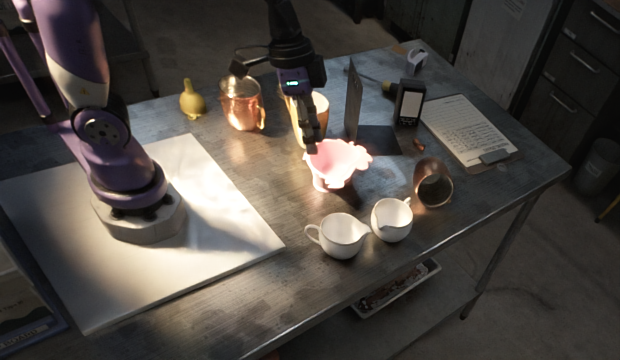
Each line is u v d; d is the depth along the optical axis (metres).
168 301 0.770
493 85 2.723
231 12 2.749
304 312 0.828
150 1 2.599
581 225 2.585
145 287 0.757
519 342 2.045
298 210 0.946
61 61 0.549
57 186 0.810
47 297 0.711
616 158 2.656
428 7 2.749
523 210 1.424
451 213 1.062
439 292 1.771
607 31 2.099
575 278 2.351
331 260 0.903
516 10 2.383
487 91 2.775
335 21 3.001
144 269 0.772
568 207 2.638
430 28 2.819
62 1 0.503
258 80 1.124
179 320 0.759
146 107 0.981
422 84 1.104
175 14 2.598
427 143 1.171
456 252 2.225
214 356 0.743
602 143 2.633
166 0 2.643
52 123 0.745
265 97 1.099
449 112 1.258
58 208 0.788
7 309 0.625
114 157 0.669
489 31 2.556
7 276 0.584
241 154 0.984
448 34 2.749
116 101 0.638
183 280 0.781
